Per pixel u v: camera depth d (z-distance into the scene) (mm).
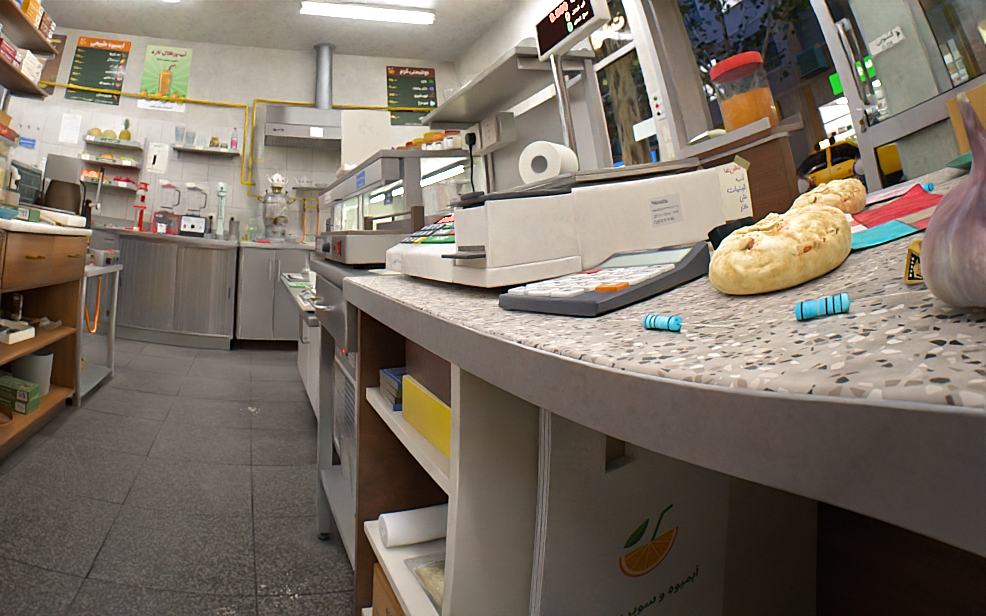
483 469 243
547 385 161
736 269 165
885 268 96
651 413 101
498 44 4160
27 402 1065
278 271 3216
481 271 363
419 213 862
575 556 175
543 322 230
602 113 911
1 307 1512
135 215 3710
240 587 500
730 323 130
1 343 1089
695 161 448
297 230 3974
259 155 4271
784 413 56
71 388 1409
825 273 132
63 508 658
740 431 65
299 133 3944
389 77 4918
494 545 201
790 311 111
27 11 1916
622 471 222
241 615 407
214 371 2314
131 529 655
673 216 402
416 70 5014
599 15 700
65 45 4426
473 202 422
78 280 1676
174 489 919
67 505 679
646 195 412
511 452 252
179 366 2320
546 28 852
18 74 1782
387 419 436
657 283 233
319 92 4472
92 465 947
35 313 1546
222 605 431
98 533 597
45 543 489
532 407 275
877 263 107
